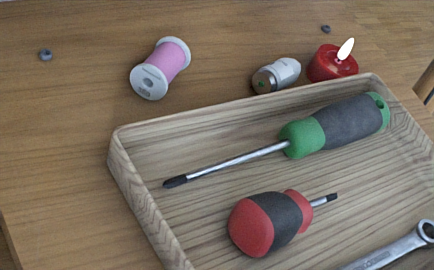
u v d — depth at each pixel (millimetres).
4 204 327
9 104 374
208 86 455
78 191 353
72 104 394
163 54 419
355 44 573
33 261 312
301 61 520
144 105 418
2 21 420
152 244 342
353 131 439
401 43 1581
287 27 547
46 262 315
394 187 454
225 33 506
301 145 415
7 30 416
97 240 336
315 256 383
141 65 404
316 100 473
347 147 464
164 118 375
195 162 397
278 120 454
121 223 350
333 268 381
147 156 386
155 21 482
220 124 417
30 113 376
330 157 449
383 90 492
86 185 357
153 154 388
